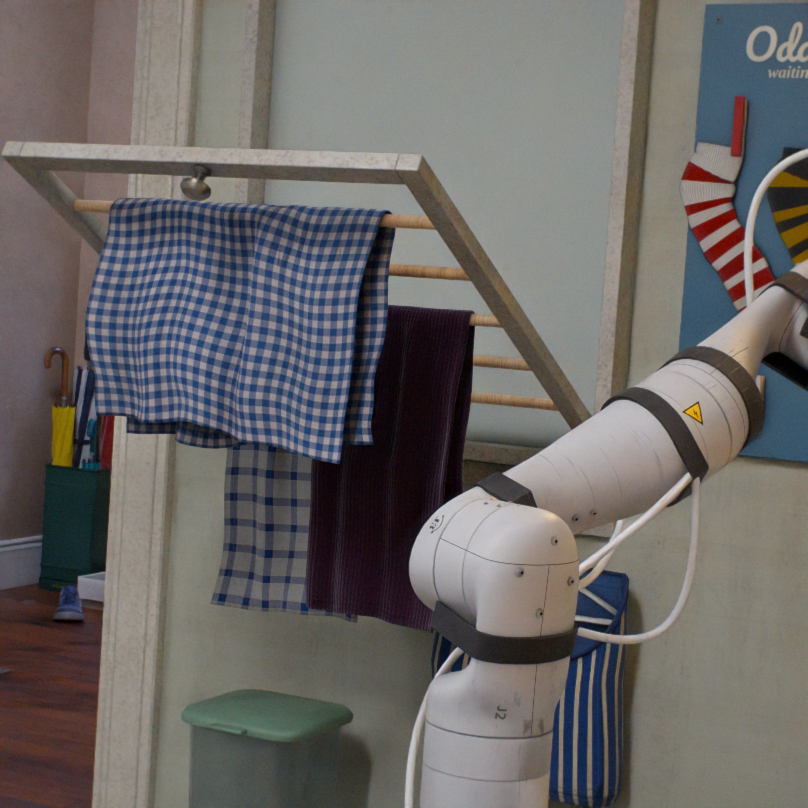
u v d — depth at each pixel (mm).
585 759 2321
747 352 1460
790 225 2246
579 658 2323
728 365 1429
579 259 2389
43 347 7060
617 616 2311
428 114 2482
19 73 6790
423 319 2170
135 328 2124
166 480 2682
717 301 2300
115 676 2737
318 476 2233
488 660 1261
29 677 5505
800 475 2276
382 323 2008
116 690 2737
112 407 2148
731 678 2323
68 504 6943
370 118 2522
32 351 7002
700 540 2337
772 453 2273
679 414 1388
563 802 2356
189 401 2078
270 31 2576
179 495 2695
